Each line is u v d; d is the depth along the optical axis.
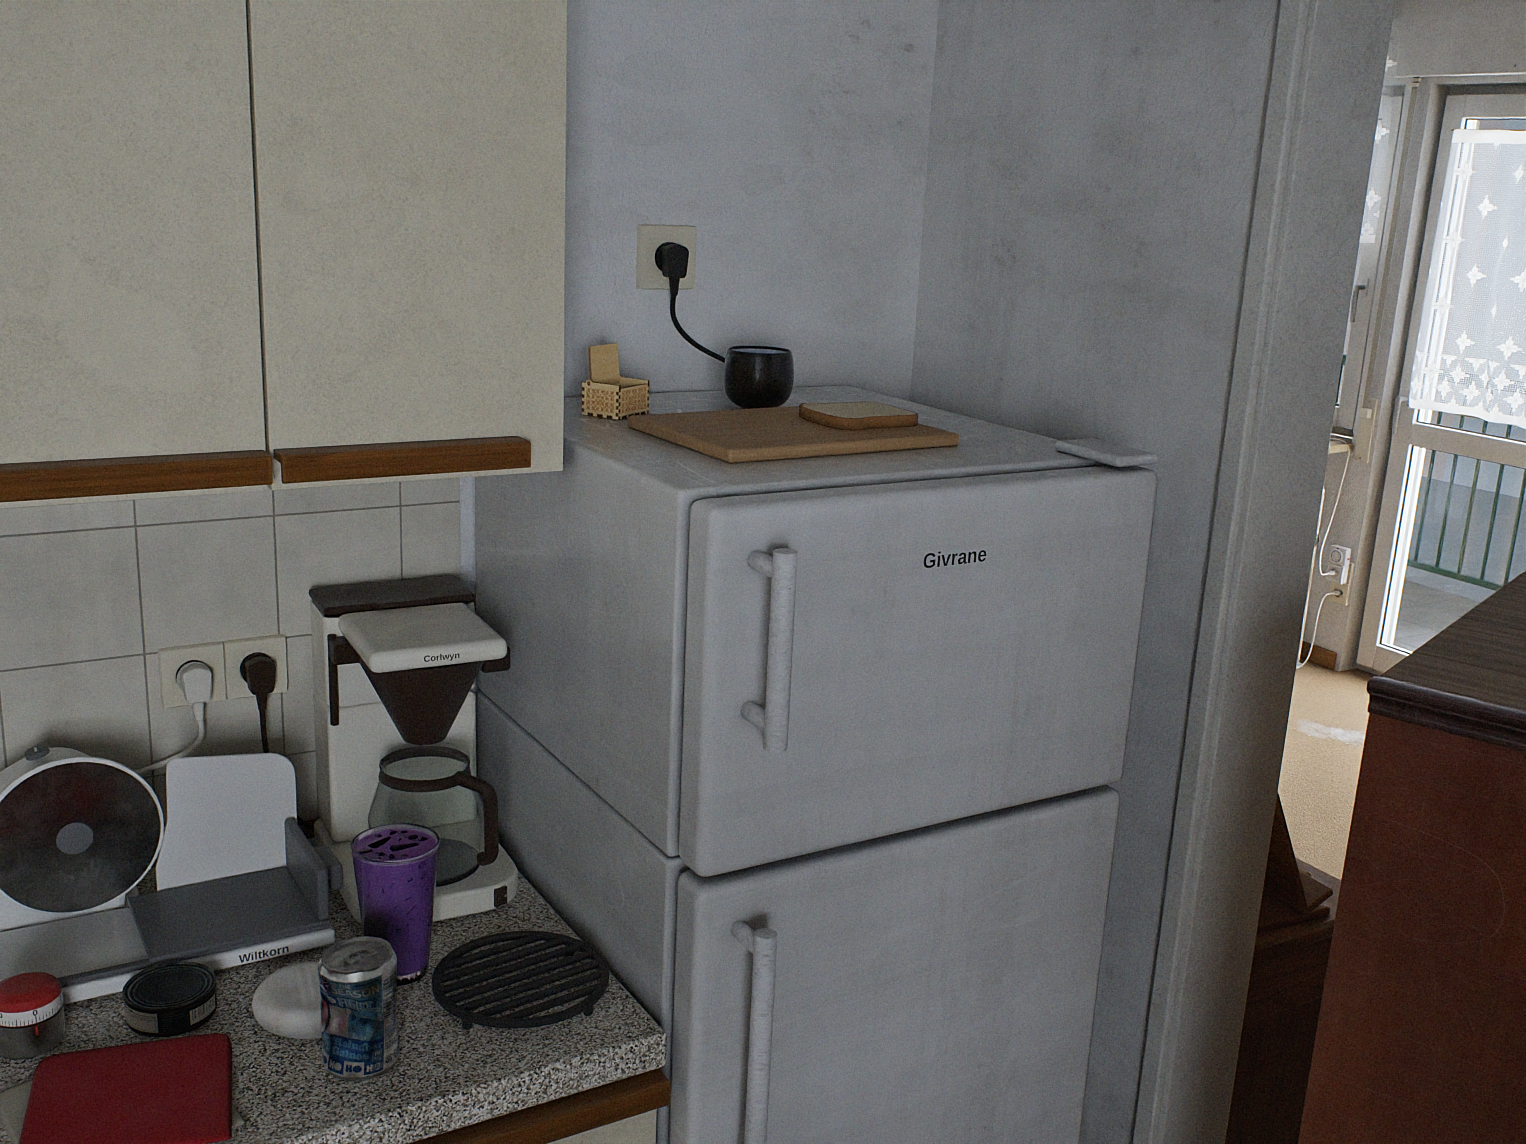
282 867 1.676
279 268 1.343
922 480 1.490
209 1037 1.386
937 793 1.522
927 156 2.073
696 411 1.779
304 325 1.367
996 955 1.631
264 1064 1.376
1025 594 1.516
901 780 1.492
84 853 1.566
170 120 1.266
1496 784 1.172
